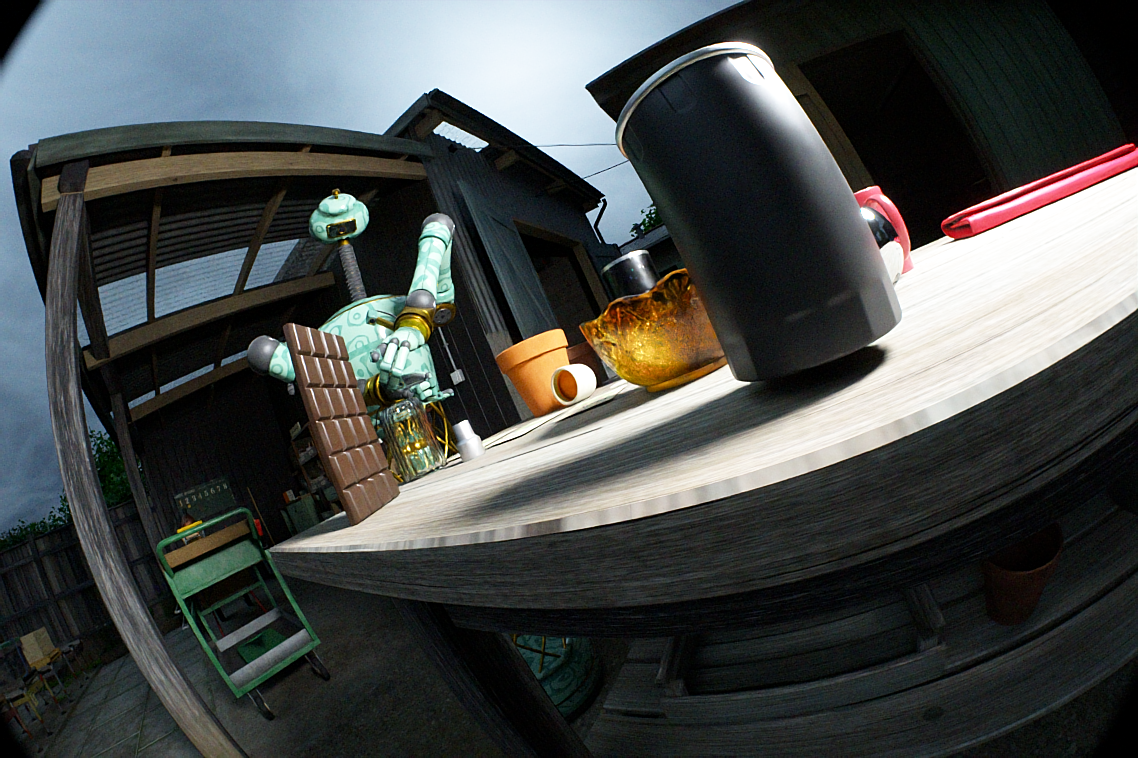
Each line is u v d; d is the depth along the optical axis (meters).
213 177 1.081
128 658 1.487
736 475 0.078
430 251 0.633
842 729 0.262
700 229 0.111
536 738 0.299
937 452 0.052
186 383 2.804
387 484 0.319
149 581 2.493
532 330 2.499
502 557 0.115
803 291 0.093
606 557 0.096
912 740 0.179
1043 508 0.072
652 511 0.087
